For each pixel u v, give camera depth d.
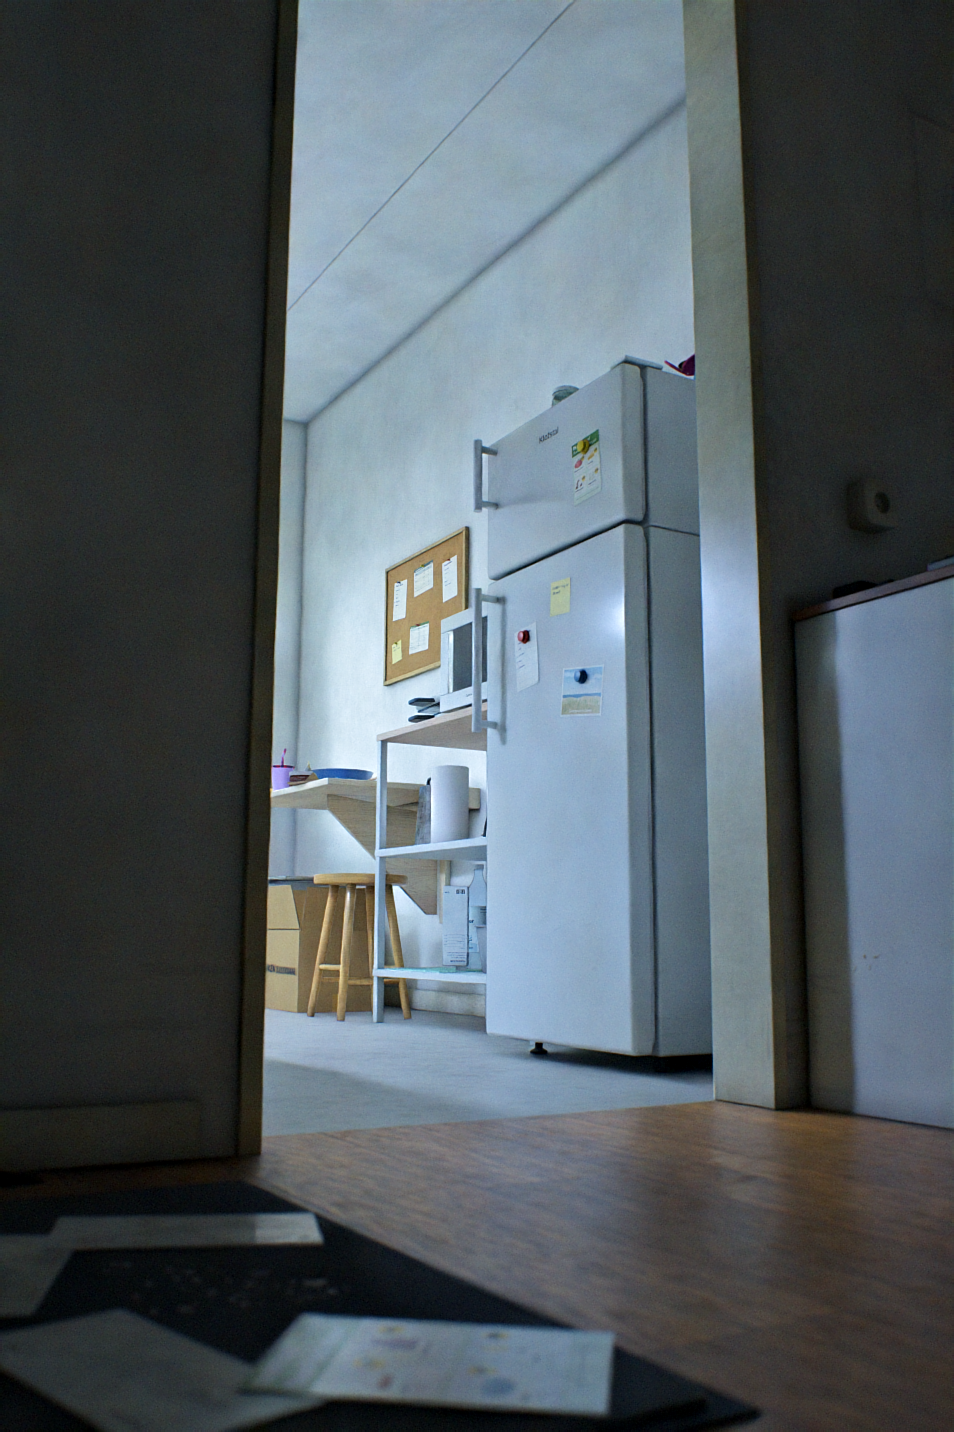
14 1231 1.088
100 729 1.517
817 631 2.051
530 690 2.820
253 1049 1.544
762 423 2.138
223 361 1.666
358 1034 3.358
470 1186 1.350
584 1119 1.844
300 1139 1.648
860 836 1.935
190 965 1.532
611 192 3.865
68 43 1.618
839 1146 1.607
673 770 2.535
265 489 1.658
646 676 2.550
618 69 3.451
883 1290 0.951
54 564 1.517
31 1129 1.400
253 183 1.726
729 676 2.124
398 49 3.378
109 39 1.648
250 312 1.696
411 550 4.847
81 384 1.565
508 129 3.721
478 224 4.233
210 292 1.671
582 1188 1.342
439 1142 1.634
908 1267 1.017
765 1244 1.097
